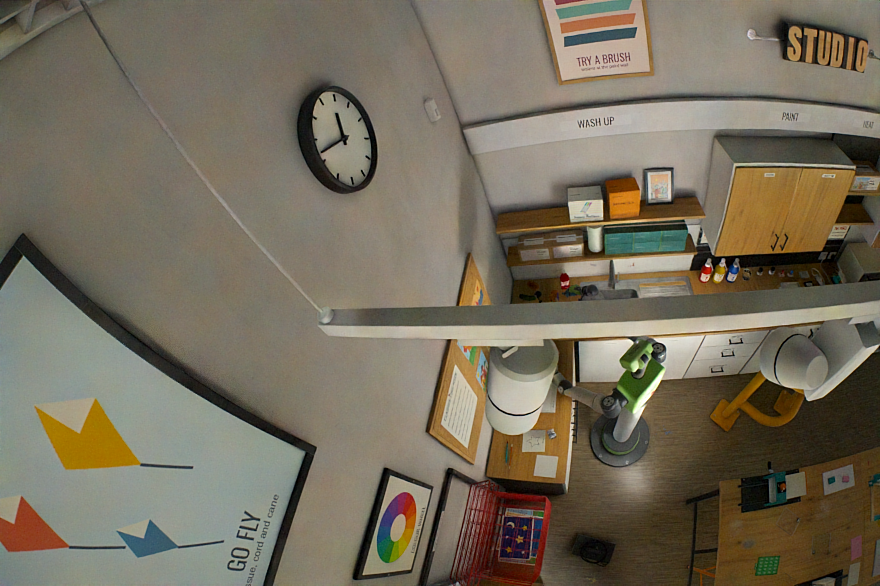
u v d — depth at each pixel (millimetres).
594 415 2765
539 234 2440
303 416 743
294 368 735
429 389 1366
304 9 742
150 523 347
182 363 485
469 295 1814
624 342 2278
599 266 2579
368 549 860
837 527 697
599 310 379
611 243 2161
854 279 1366
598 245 2247
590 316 379
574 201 1977
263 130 665
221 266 577
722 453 2016
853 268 1374
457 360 1608
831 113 927
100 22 275
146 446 384
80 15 235
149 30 370
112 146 360
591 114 1621
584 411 2828
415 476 1207
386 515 973
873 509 556
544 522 1698
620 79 1456
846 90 792
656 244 2042
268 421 646
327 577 703
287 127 732
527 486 2152
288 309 734
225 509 492
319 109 805
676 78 1329
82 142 309
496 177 2198
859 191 1012
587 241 2394
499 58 1562
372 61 1075
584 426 2739
